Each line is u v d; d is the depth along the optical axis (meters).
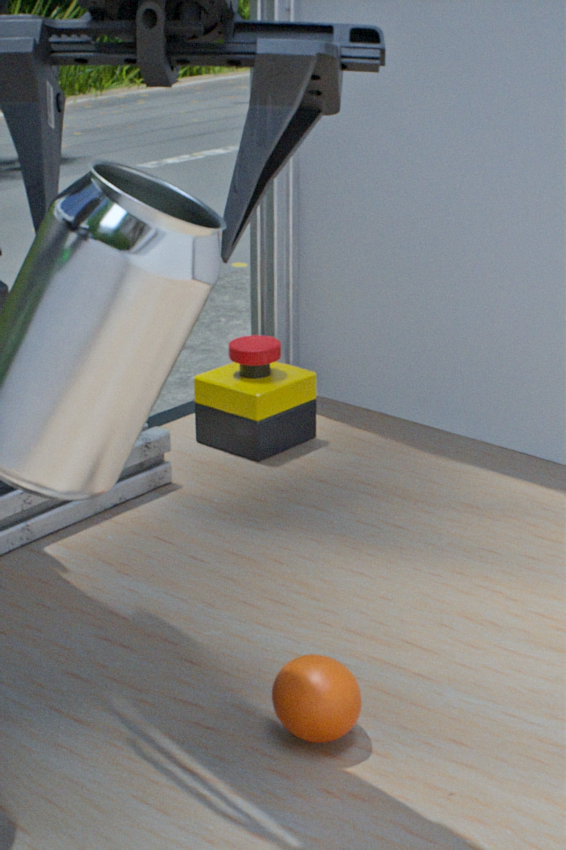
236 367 1.112
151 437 1.011
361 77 1.078
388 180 1.096
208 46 0.515
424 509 1.004
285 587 0.893
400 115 1.068
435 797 0.691
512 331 1.073
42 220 0.506
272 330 1.183
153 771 0.706
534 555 0.940
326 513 0.995
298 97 0.500
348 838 0.660
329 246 1.155
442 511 1.002
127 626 0.842
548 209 1.017
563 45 0.961
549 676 0.798
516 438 1.103
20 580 0.894
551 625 0.853
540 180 1.012
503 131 1.017
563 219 1.012
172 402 3.592
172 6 0.512
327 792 0.694
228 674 0.795
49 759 0.712
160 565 0.917
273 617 0.857
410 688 0.785
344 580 0.903
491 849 0.653
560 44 0.962
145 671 0.795
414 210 1.091
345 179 1.122
